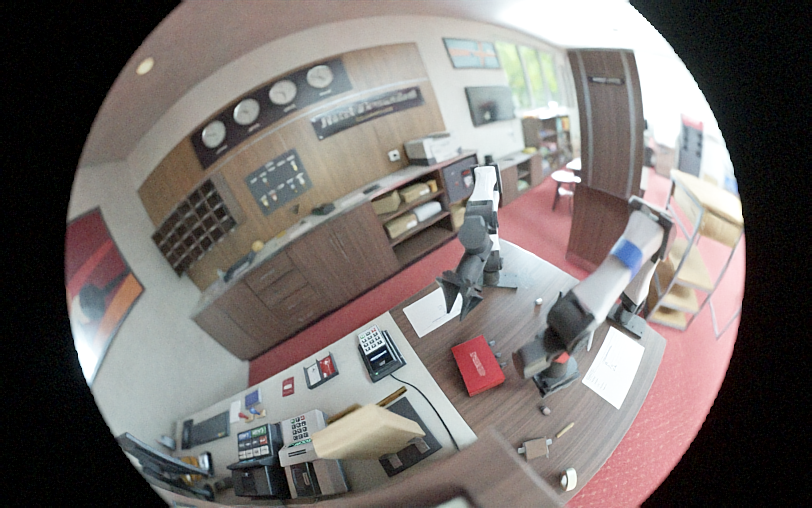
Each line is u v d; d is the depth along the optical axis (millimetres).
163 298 905
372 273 1926
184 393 677
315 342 1738
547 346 258
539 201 2338
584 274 1293
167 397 498
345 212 1553
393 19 1150
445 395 458
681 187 345
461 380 475
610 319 390
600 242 1079
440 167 1882
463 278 418
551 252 1624
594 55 372
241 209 1468
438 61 1600
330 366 628
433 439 361
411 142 1773
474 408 402
